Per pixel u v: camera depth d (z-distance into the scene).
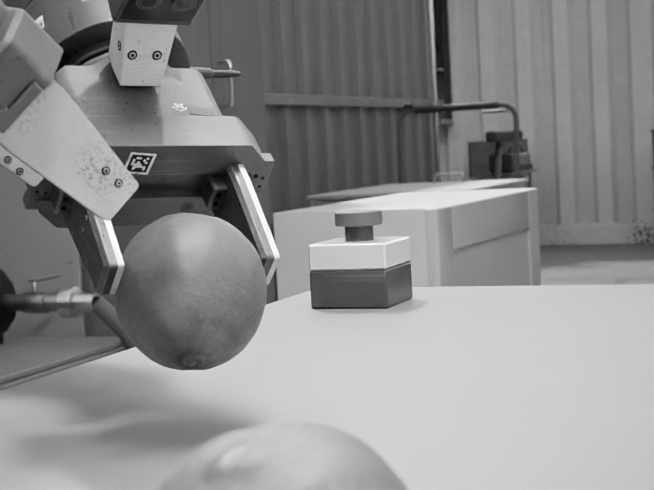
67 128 0.522
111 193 0.537
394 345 0.883
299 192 5.121
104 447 0.620
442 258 2.554
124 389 0.772
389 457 0.571
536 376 0.743
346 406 0.687
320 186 5.321
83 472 0.573
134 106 0.659
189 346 0.590
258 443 0.283
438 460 0.561
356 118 5.690
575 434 0.595
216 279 0.590
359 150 5.701
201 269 0.590
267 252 0.637
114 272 0.599
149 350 0.603
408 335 0.925
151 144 0.638
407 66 6.384
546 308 1.029
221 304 0.589
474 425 0.625
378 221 1.106
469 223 2.717
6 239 2.723
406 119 6.273
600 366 0.763
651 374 0.730
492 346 0.857
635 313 0.974
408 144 6.292
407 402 0.689
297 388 0.745
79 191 0.530
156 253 0.596
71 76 0.659
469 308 1.054
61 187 0.525
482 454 0.567
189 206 0.680
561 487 0.508
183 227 0.602
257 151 0.670
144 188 0.667
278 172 4.941
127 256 0.608
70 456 0.605
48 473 0.575
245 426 0.650
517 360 0.799
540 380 0.730
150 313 0.591
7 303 2.470
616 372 0.742
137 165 0.644
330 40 5.458
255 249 0.622
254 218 0.648
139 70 0.662
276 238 2.675
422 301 1.116
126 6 0.630
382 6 6.024
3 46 0.488
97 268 0.604
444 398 0.694
